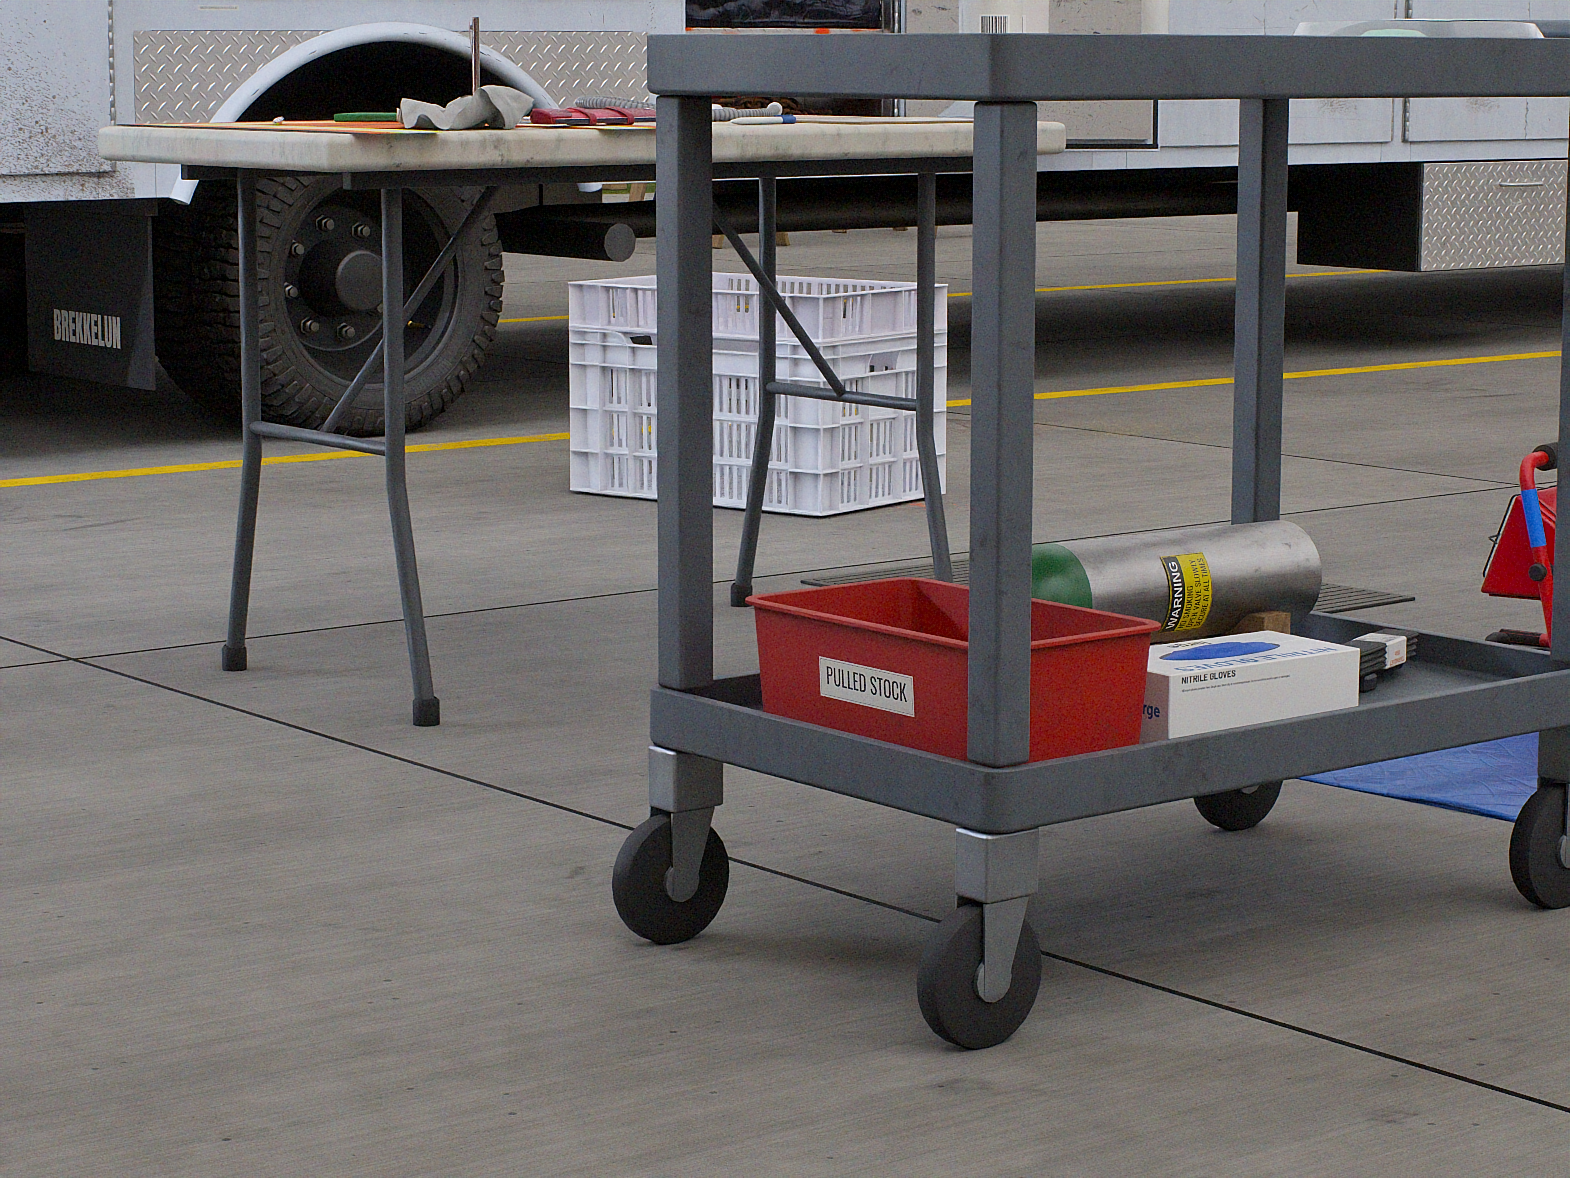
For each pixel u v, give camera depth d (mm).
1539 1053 2888
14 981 3106
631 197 14988
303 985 3097
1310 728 3084
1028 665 2869
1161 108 8677
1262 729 3045
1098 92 2824
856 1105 2748
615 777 3985
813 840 3669
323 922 3321
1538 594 4635
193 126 4366
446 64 7573
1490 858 3587
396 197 4233
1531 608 5195
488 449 7234
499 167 4205
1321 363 9243
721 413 6291
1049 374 8912
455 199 7494
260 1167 2592
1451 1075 2834
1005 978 2899
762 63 2999
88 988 3084
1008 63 2763
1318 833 3703
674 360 3160
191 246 7398
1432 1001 3048
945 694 2954
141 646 4851
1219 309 11150
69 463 6988
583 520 6149
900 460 6347
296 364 7296
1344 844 3651
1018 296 2810
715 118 4735
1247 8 8825
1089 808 2921
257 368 4552
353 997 3059
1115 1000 3052
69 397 8310
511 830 3714
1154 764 2964
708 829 3243
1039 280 12524
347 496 6475
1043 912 3364
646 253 14135
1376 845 3647
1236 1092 2782
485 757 4096
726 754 3139
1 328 9051
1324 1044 2916
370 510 6280
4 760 4072
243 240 4520
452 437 7456
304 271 7476
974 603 2863
